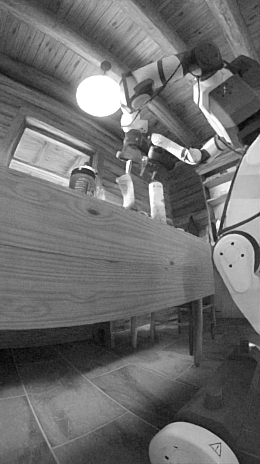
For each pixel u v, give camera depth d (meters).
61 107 1.664
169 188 2.884
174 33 0.927
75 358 0.866
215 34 0.946
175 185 2.798
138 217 0.531
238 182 0.418
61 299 0.307
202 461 0.130
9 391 0.433
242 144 0.448
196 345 0.757
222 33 0.921
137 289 0.455
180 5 0.754
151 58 1.289
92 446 0.259
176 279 0.601
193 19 0.854
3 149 1.110
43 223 0.320
